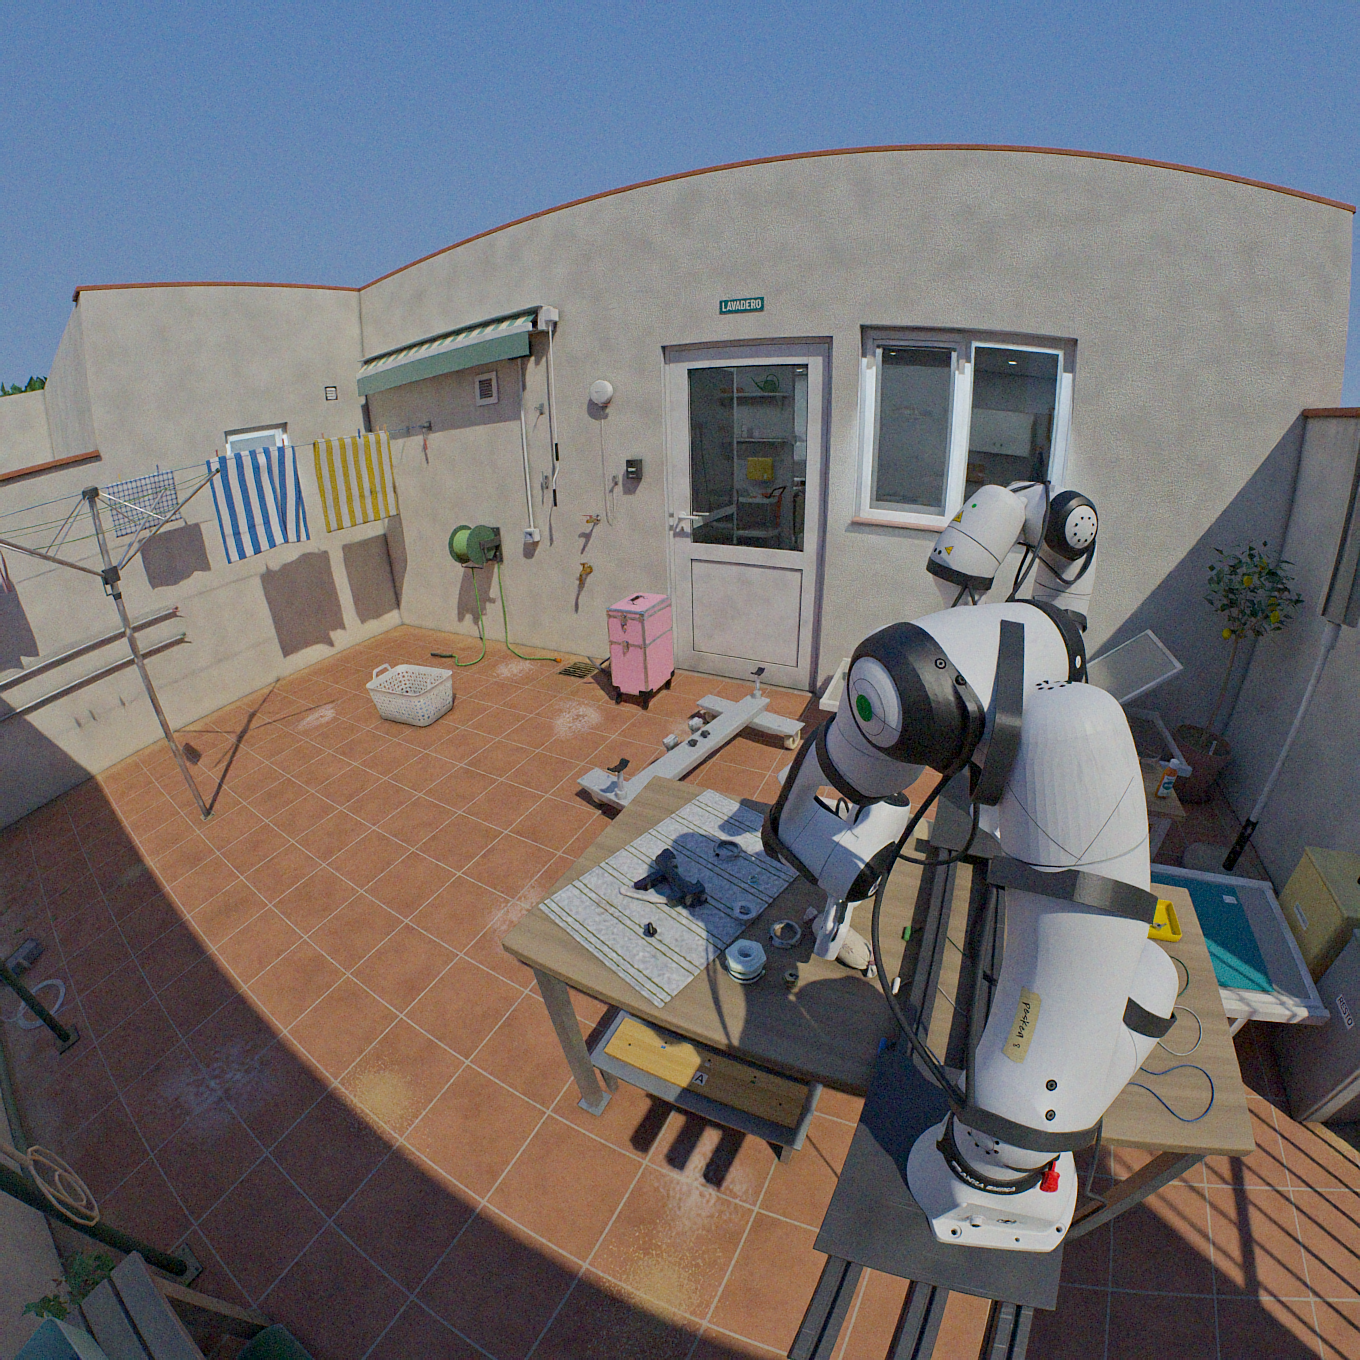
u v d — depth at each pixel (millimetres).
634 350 2970
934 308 2259
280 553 3623
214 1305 471
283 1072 1182
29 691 1992
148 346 2238
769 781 2631
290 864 2000
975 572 804
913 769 529
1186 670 2385
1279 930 1148
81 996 1168
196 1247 656
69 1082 883
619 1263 870
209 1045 1188
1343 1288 416
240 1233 732
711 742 2575
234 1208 783
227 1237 711
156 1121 907
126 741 2660
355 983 1524
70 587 2175
